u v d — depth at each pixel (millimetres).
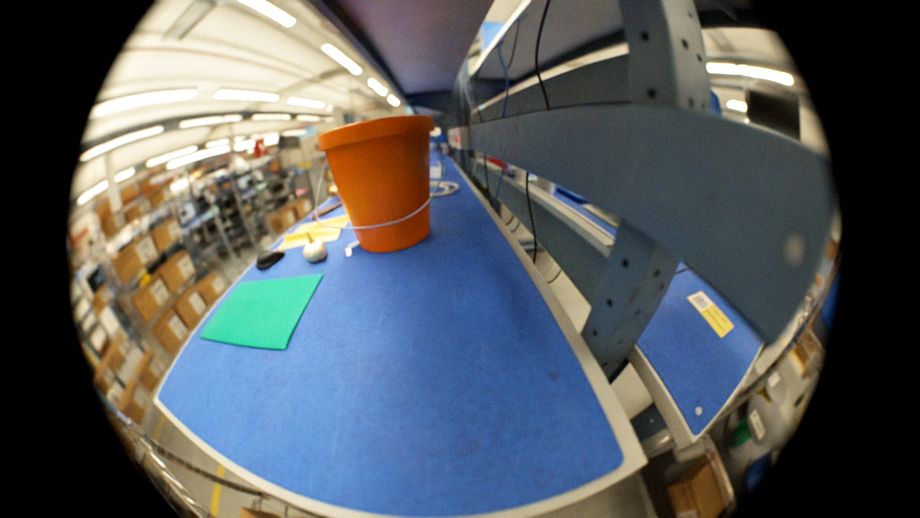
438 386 208
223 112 2414
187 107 2330
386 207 413
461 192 868
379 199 400
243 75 3095
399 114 12349
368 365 232
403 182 404
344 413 173
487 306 313
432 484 114
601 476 91
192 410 96
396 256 461
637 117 103
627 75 158
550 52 644
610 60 171
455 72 860
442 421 172
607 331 194
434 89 1208
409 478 118
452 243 493
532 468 119
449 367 229
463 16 344
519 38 548
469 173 1465
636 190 124
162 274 740
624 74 161
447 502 98
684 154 75
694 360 175
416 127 361
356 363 234
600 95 219
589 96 242
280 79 4684
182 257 1016
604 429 132
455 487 111
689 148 70
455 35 456
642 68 91
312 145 12424
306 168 3564
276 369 209
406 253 469
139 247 476
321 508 73
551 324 269
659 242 108
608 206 161
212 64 1696
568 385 188
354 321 299
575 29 402
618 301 178
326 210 804
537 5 314
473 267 404
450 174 1245
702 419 95
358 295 353
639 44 80
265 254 448
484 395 195
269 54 2856
